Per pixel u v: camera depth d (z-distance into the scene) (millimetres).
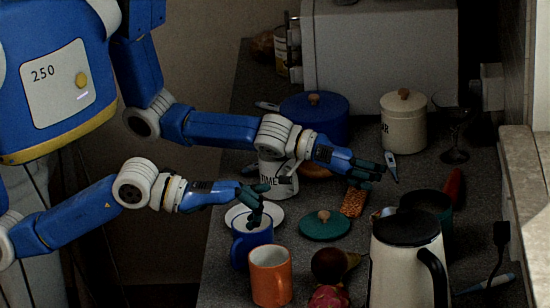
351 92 3044
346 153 2610
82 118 2547
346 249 2619
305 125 2909
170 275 3987
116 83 3660
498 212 2697
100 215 2318
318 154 2636
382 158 2922
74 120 2531
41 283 2881
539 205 2216
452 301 2444
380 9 2954
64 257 3972
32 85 2449
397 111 2873
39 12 2423
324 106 2951
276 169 2755
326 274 2486
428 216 2287
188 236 3911
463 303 2436
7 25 2391
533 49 2382
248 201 2269
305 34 2975
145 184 2261
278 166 2751
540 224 2166
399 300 2275
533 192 2253
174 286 3993
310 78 3031
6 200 2430
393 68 3007
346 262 2500
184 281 3996
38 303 2892
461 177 2827
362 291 2492
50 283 2902
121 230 3911
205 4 3524
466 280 2499
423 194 2559
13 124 2451
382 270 2269
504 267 2527
